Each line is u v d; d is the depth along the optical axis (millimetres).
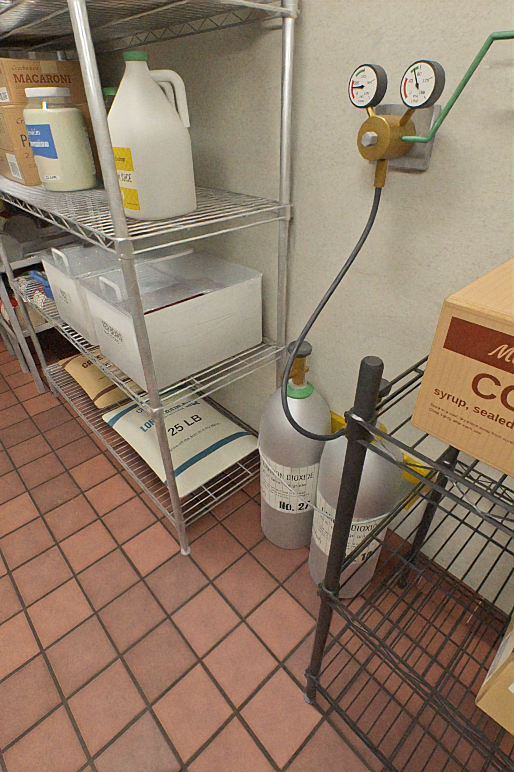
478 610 1075
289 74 816
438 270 793
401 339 922
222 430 1456
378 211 837
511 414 349
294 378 1031
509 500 850
